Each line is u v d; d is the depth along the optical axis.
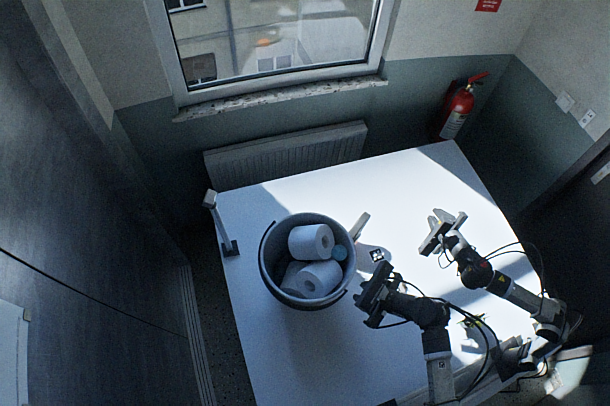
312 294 0.895
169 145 1.321
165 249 1.616
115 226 1.065
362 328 0.982
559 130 1.246
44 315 0.533
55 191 0.704
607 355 1.045
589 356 1.157
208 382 1.494
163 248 1.600
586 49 0.981
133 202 1.197
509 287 0.626
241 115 1.306
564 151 1.243
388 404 0.813
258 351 0.938
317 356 0.932
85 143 0.873
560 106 1.197
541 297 0.609
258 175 1.550
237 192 1.268
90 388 0.599
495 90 1.610
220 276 1.841
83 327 0.671
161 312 1.315
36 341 0.479
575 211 1.311
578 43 1.010
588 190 1.213
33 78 0.635
